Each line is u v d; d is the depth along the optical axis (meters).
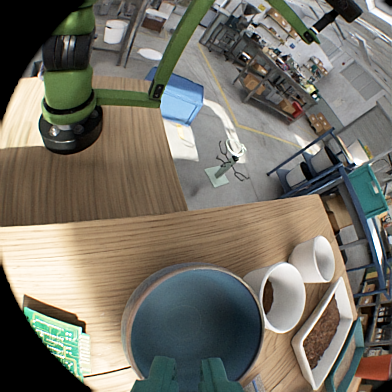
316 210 0.446
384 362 0.197
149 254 0.158
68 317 0.076
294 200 0.388
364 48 2.340
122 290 0.123
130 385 0.071
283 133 3.191
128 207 0.307
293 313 0.167
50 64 0.105
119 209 0.292
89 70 0.182
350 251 2.964
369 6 1.416
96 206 0.263
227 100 2.403
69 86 0.165
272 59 2.309
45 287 0.073
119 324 0.104
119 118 0.369
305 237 0.351
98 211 0.262
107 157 0.314
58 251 0.097
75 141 0.239
